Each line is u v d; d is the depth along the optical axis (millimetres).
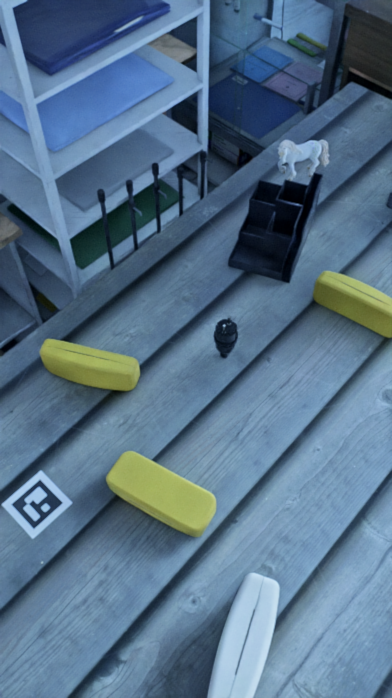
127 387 1031
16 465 972
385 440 994
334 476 961
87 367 998
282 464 972
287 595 864
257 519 924
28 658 821
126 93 1327
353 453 982
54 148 1232
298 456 979
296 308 1141
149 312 1136
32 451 985
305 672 811
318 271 1190
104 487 951
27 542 905
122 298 1154
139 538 908
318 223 1260
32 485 953
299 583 873
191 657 821
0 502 939
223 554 895
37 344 1098
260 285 1171
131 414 1021
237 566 886
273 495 944
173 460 976
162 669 814
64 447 988
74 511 931
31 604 858
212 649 827
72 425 1010
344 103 1478
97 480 958
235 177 1336
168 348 1092
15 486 953
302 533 912
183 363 1075
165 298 1154
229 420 1014
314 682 805
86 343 1099
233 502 938
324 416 1018
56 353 1010
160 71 1368
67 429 1006
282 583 873
